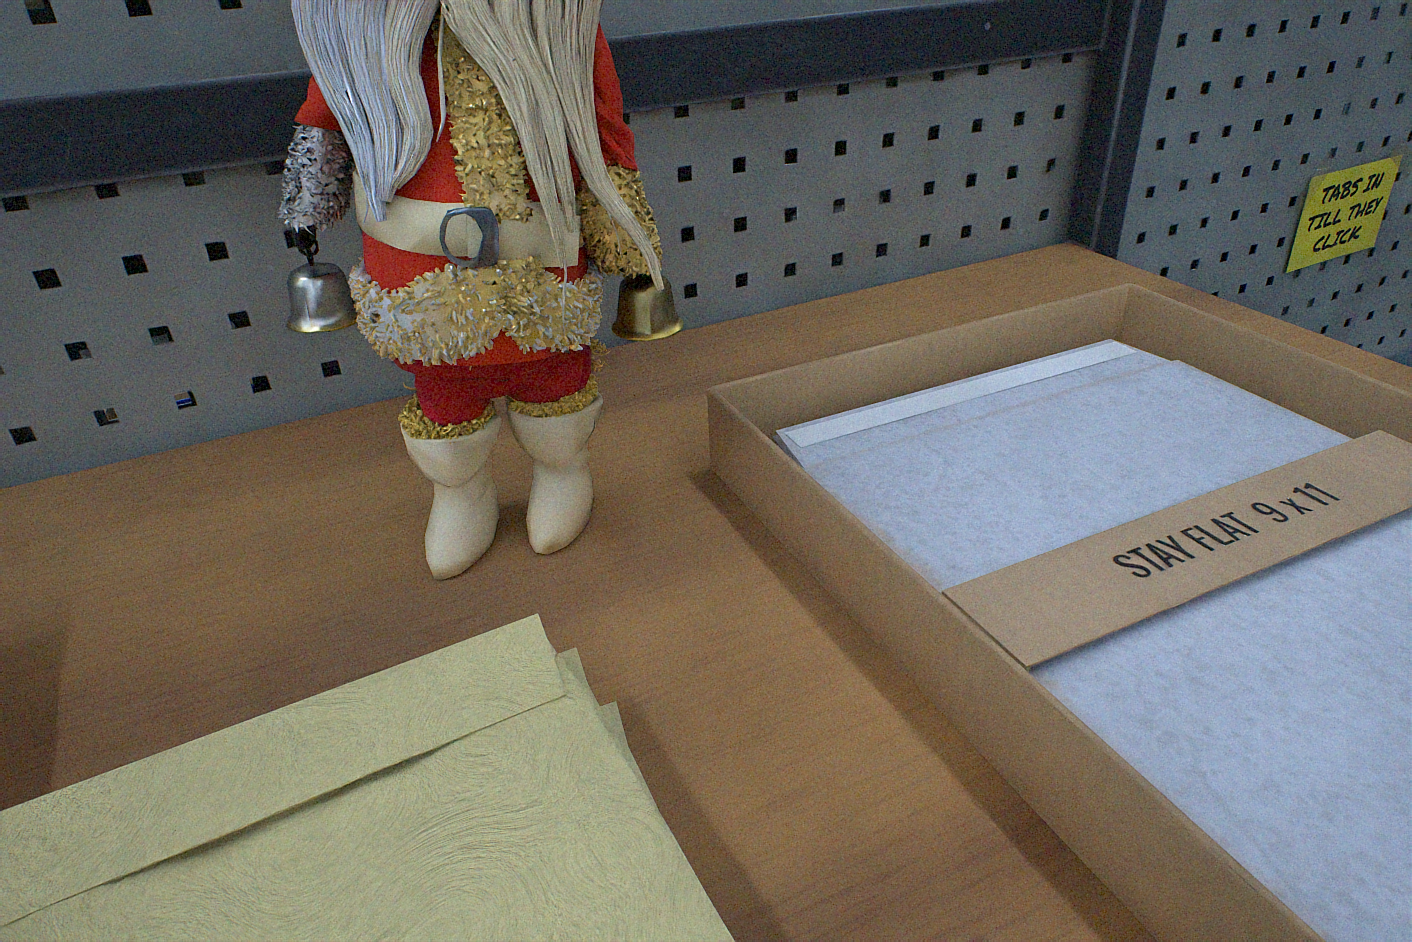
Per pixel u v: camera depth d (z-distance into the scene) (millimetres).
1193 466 414
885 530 382
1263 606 334
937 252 703
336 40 295
